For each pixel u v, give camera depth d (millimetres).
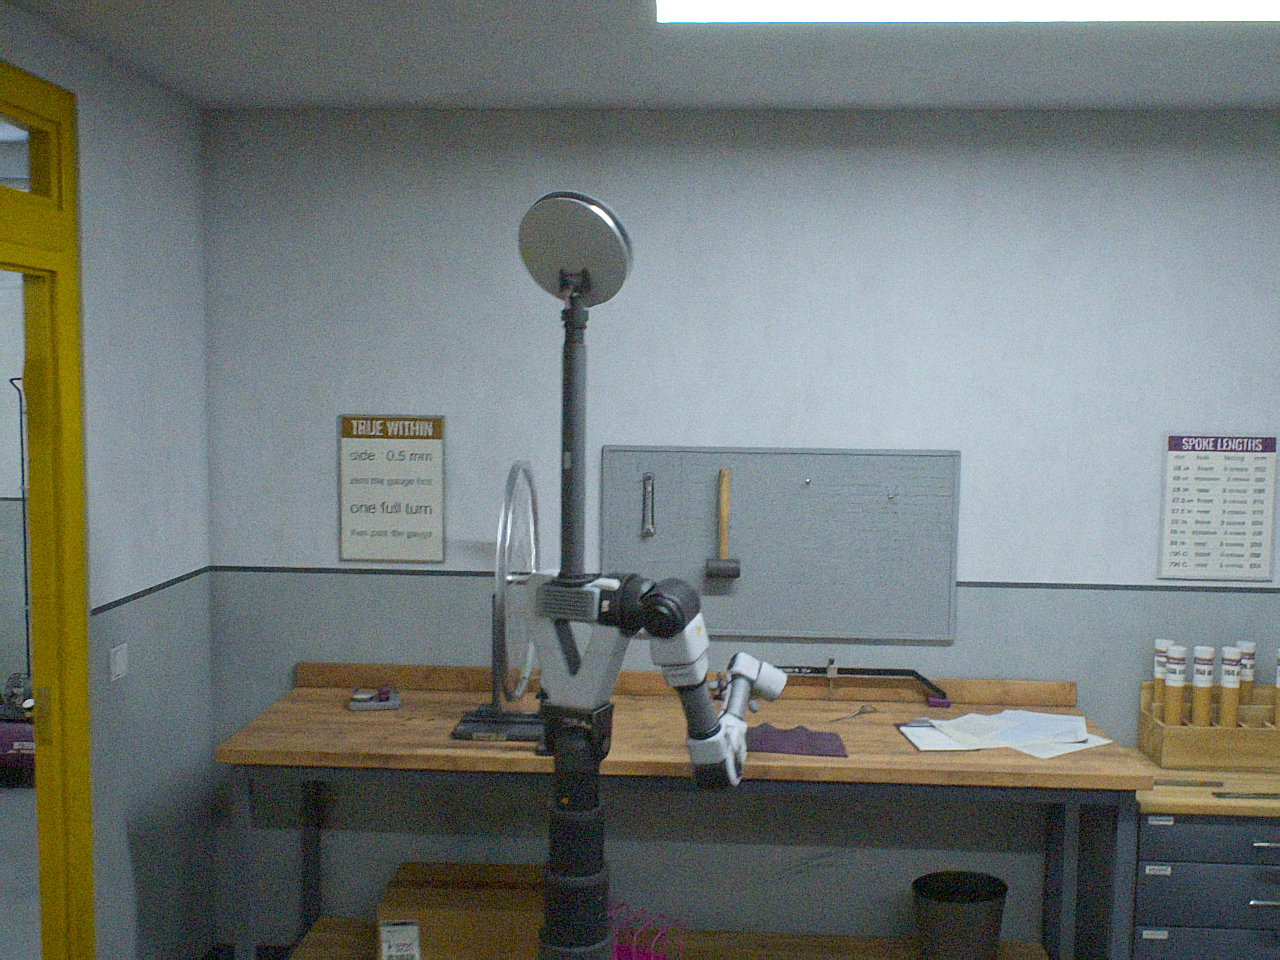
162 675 3285
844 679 3494
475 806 3605
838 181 3402
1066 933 3542
